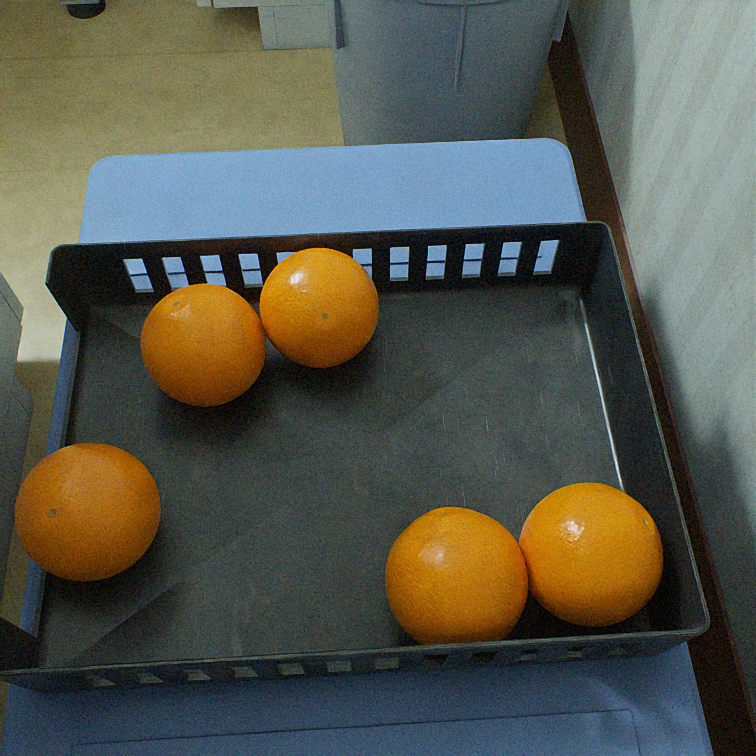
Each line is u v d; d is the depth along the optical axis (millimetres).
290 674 430
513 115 809
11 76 1000
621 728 432
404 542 420
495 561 403
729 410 585
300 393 528
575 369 538
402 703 440
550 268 584
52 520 413
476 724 433
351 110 830
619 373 502
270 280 497
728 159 567
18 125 959
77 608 460
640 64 723
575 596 410
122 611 459
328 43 1023
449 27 683
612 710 437
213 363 470
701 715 438
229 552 476
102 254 517
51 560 420
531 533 429
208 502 491
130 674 410
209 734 432
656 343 718
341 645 451
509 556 410
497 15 679
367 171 629
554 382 533
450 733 431
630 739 430
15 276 852
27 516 419
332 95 986
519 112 814
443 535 409
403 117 783
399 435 514
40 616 450
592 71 860
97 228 600
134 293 550
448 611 397
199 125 960
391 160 634
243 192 618
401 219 605
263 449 509
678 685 445
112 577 469
